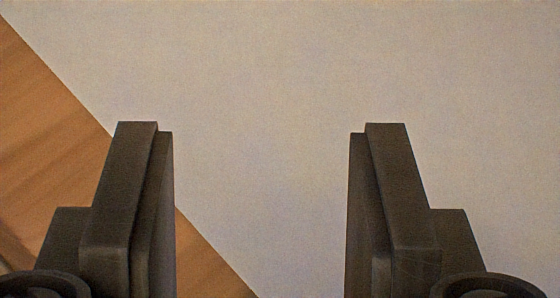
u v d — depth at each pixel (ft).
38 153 0.885
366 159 0.490
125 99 0.913
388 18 0.981
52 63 0.915
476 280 0.407
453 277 0.406
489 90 0.969
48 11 0.932
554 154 0.956
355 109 0.942
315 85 0.945
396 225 0.424
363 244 0.453
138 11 0.945
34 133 0.891
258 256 0.881
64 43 0.923
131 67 0.925
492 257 0.911
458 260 0.457
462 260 0.457
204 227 0.883
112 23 0.937
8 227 0.871
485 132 0.953
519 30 0.997
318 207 0.904
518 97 0.971
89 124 0.901
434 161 0.936
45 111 0.900
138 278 0.415
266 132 0.922
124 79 0.920
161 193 0.468
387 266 0.415
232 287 0.869
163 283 0.480
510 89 0.973
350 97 0.946
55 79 0.911
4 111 0.894
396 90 0.955
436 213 0.495
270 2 0.968
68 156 0.888
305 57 0.954
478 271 0.449
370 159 0.490
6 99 0.898
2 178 0.873
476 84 0.970
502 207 0.930
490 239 0.917
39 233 0.862
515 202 0.933
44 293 0.396
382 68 0.961
